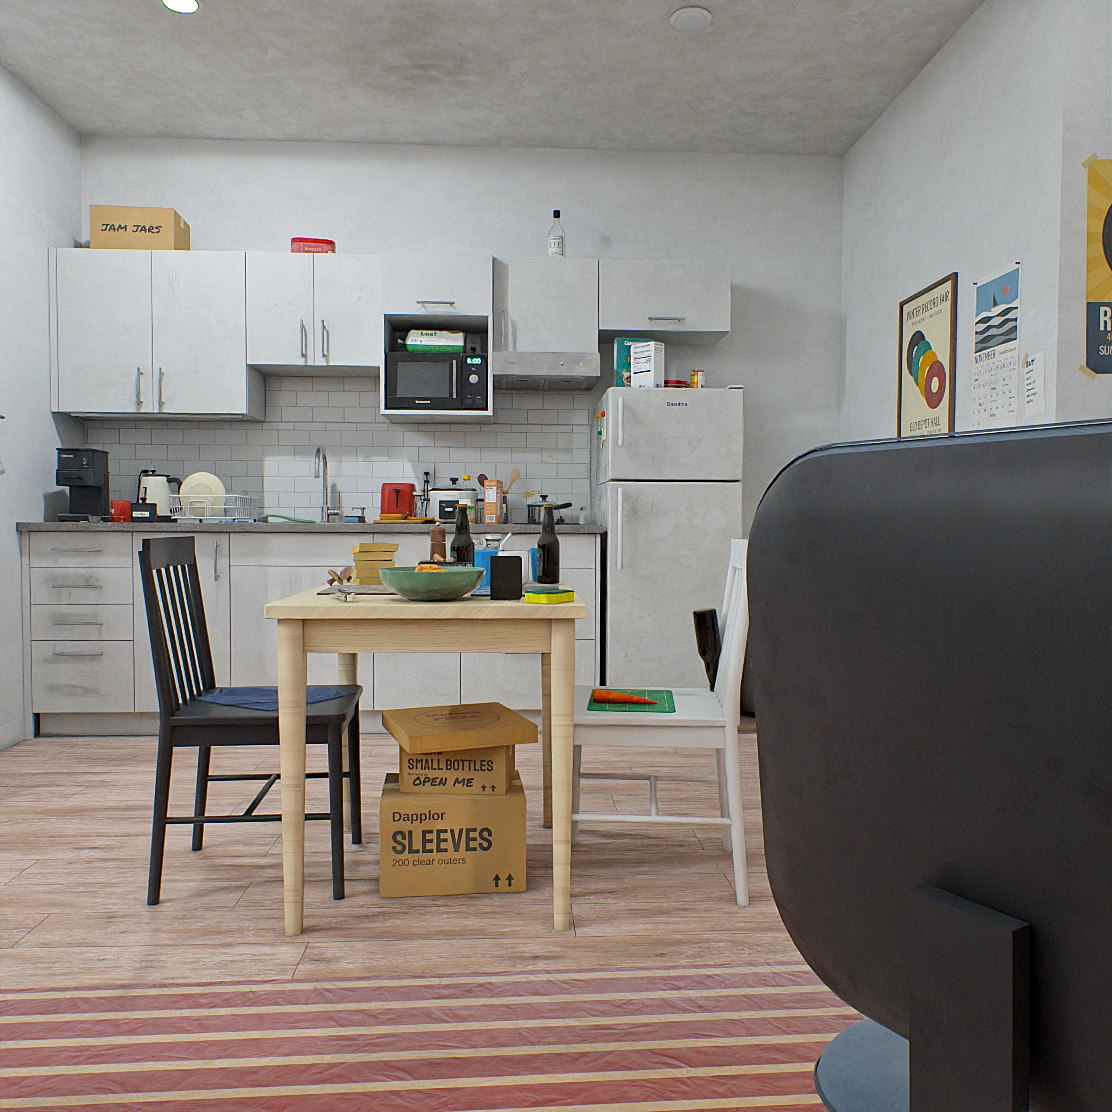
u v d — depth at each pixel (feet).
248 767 11.338
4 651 12.247
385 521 12.857
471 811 7.488
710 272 13.905
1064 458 1.585
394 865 7.427
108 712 12.998
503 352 13.422
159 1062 5.138
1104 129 9.089
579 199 14.833
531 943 6.646
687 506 12.995
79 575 12.697
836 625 2.024
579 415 14.931
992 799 1.742
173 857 8.307
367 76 12.423
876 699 1.951
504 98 13.050
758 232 15.013
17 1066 5.094
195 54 11.858
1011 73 9.994
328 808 9.739
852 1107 2.351
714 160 14.929
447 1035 5.422
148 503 12.983
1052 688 1.614
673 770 11.294
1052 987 1.683
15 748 12.224
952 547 1.759
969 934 1.741
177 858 8.281
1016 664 1.667
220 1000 5.804
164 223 13.595
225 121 13.847
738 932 6.841
